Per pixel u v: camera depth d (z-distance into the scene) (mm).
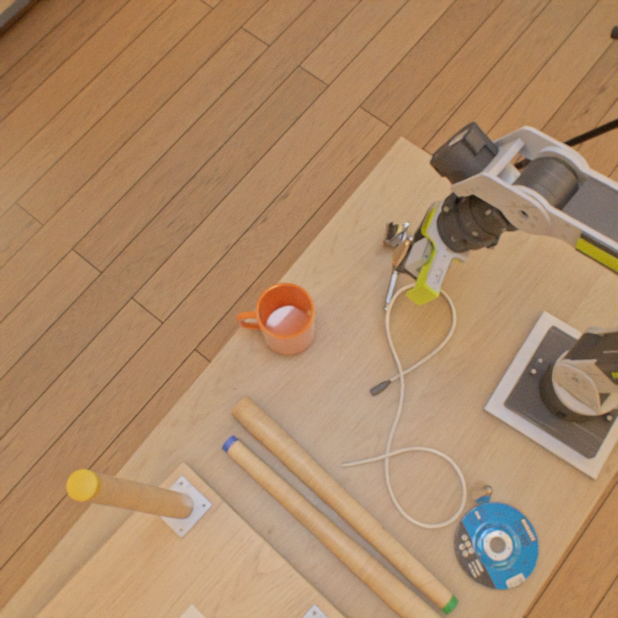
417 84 2036
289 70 2064
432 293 754
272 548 934
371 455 987
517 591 927
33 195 1962
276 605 911
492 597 925
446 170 706
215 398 1019
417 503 965
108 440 1745
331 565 944
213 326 1828
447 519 957
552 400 944
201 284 1865
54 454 1738
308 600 912
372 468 982
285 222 1913
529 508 959
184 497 903
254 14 2130
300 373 1026
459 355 1028
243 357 1036
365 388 1017
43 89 2070
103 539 963
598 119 1983
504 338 1033
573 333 1024
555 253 1072
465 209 744
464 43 2075
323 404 1011
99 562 934
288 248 1890
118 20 2138
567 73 2032
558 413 974
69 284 1876
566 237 648
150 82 2066
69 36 2125
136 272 1881
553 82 2025
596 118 1984
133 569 930
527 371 993
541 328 1028
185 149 1993
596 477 960
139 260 1892
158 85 2062
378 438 994
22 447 1746
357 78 2048
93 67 2088
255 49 2090
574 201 636
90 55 2102
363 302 1057
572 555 1630
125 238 1913
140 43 2110
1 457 1739
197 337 1820
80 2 2164
